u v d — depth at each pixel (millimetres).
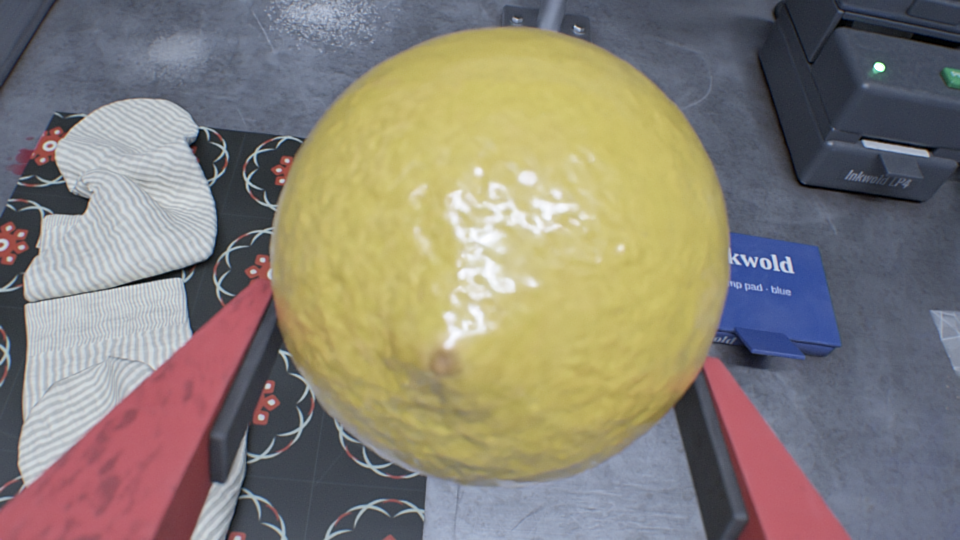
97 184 461
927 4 544
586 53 92
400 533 393
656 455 443
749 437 102
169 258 447
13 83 541
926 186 588
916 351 519
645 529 416
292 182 92
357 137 85
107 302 440
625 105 86
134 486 75
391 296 79
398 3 661
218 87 568
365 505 399
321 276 84
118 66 566
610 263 78
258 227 495
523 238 76
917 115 534
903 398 493
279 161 531
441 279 76
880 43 550
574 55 90
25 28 561
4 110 524
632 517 419
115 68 564
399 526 396
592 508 418
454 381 76
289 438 415
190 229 463
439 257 77
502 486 96
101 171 462
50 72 552
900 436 475
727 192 583
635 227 80
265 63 591
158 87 559
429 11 661
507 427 82
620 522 416
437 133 80
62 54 565
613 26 689
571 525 411
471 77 84
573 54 90
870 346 515
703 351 93
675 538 415
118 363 381
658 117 89
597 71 88
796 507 91
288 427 418
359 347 83
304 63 597
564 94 83
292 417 422
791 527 88
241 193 510
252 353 99
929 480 459
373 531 392
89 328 429
